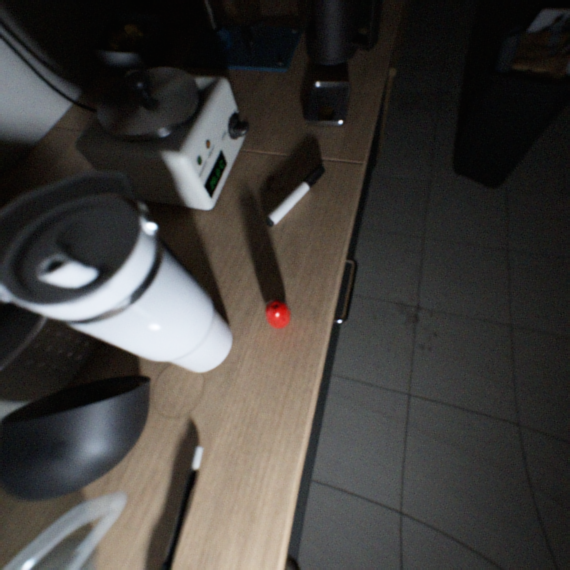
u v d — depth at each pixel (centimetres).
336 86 64.4
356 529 102.8
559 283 131.5
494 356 121.2
